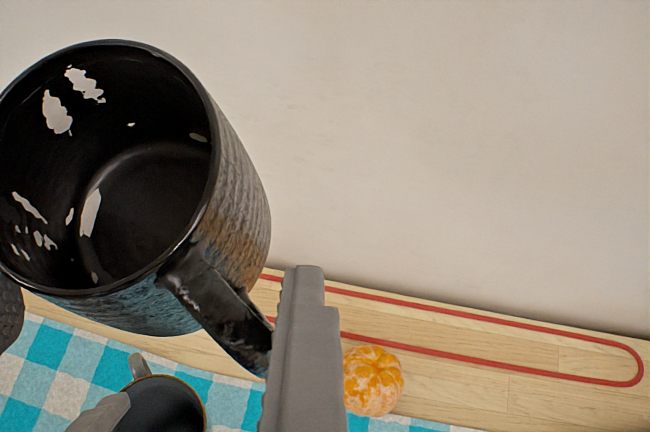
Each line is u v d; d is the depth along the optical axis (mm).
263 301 591
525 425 524
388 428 518
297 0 341
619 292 543
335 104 413
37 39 414
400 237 545
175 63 164
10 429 502
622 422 524
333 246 586
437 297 633
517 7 310
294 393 101
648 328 592
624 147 380
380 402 488
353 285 605
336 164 472
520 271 550
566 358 562
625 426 522
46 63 167
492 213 481
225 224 170
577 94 352
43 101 181
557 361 560
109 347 553
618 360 561
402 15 335
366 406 488
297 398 99
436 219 507
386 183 479
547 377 551
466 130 405
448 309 589
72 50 167
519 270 549
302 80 399
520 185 442
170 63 165
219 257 178
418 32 343
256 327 149
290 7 347
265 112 436
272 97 421
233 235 181
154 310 175
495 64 349
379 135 431
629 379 549
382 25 344
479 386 545
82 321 571
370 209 516
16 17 397
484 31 330
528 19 315
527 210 467
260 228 213
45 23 398
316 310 135
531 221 478
